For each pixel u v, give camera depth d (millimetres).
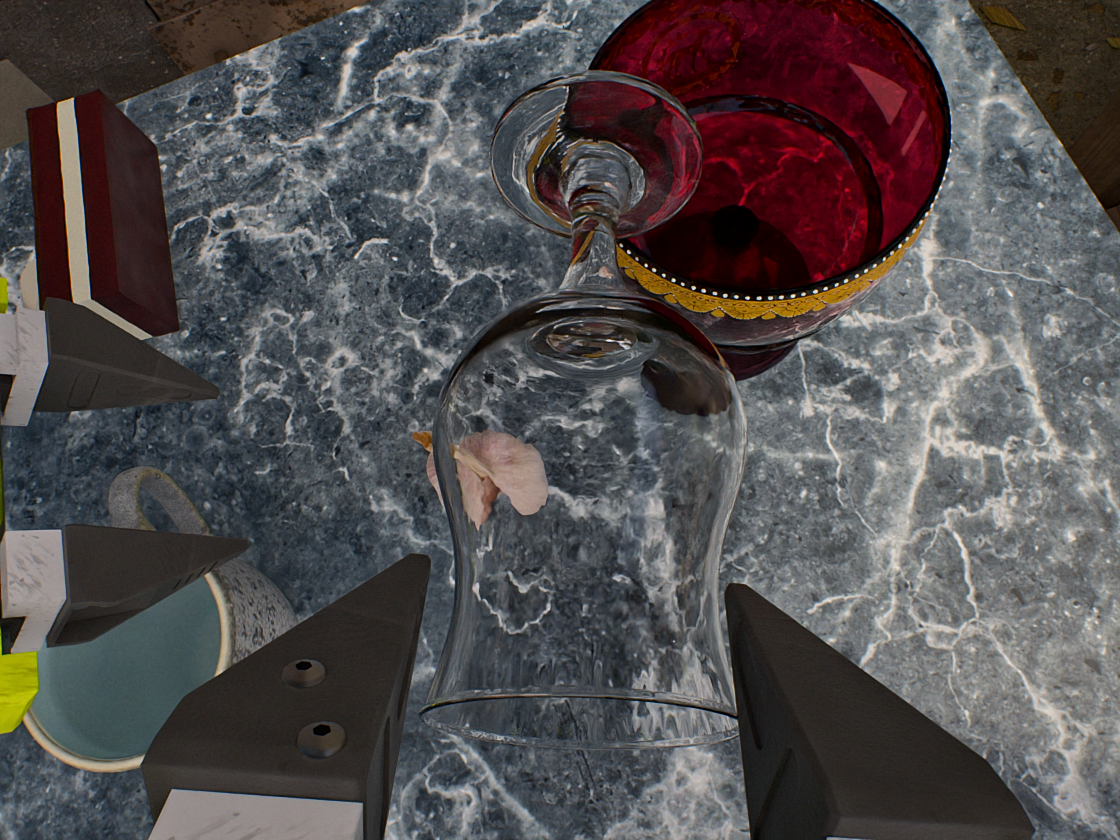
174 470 422
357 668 116
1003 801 105
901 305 404
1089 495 372
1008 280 401
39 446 433
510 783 367
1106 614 359
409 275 436
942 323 399
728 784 358
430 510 402
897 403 392
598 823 359
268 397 427
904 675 361
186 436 426
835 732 115
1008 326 396
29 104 1051
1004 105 425
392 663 119
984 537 372
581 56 459
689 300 272
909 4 445
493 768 370
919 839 102
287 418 423
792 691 124
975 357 393
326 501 409
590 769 365
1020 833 102
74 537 243
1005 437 383
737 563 381
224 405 428
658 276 269
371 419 418
